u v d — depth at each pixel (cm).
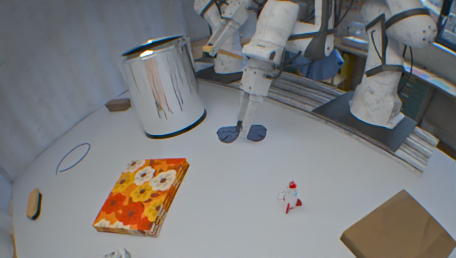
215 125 66.7
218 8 52.8
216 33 45.3
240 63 77.9
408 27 28.8
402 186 54.4
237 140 62.2
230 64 77.2
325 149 60.2
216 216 49.6
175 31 85.0
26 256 45.7
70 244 47.1
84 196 54.8
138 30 69.7
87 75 68.1
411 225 45.1
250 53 36.9
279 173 55.5
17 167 65.2
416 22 26.6
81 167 61.8
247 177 54.9
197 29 136.2
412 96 164.3
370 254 41.9
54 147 72.9
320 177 54.9
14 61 31.6
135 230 45.3
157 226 46.9
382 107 55.0
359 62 213.4
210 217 49.5
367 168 57.0
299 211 50.0
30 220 52.2
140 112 56.2
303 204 50.9
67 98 68.2
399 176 56.2
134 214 46.8
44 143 71.9
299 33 38.9
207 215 49.8
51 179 60.9
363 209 50.5
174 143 63.0
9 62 29.8
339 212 50.0
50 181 60.4
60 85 60.3
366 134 57.4
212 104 74.2
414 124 63.0
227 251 45.7
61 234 48.7
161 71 44.9
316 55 42.7
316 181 54.3
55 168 64.0
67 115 74.0
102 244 46.9
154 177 52.0
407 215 46.3
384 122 59.0
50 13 28.5
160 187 50.3
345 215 49.6
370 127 59.5
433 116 202.0
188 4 109.6
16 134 55.6
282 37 37.3
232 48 71.0
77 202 53.9
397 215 46.2
